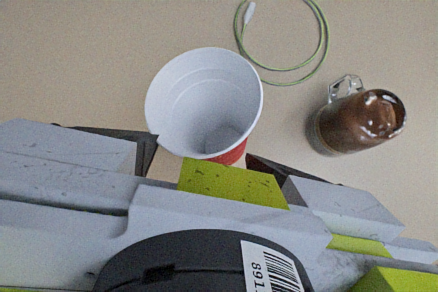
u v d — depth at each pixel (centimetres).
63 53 30.7
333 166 28.8
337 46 31.2
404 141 29.4
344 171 28.7
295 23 31.7
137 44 31.0
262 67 30.4
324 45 31.2
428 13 32.1
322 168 28.8
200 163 5.4
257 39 31.3
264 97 30.1
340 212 7.1
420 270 5.7
